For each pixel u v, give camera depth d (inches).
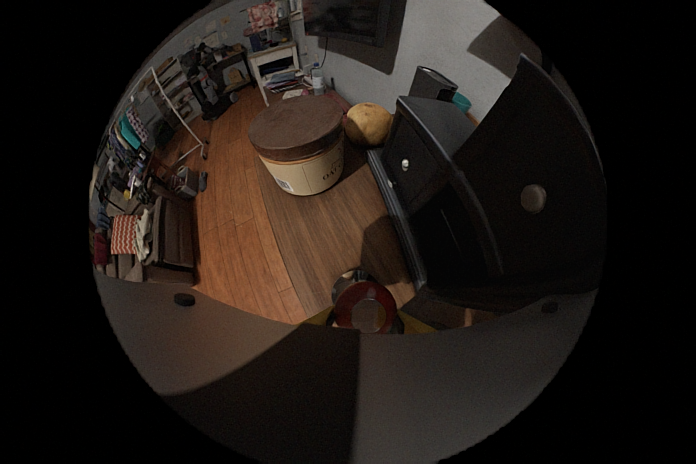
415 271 6.44
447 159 3.86
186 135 62.70
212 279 35.56
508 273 2.50
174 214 30.29
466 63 6.66
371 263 7.12
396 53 11.92
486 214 3.09
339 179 8.75
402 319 3.13
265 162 5.85
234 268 37.43
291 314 34.22
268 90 30.86
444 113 4.76
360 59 17.50
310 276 6.82
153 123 46.08
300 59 37.74
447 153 3.82
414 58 10.69
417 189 6.07
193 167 51.23
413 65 11.53
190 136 61.52
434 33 6.32
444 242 6.75
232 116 65.01
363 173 8.96
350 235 7.58
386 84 17.07
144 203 20.68
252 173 49.23
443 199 5.74
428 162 4.91
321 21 11.46
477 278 3.51
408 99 4.85
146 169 23.34
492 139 2.33
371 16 6.54
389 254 7.30
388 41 11.20
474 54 5.26
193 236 39.85
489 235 3.00
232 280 36.15
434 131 4.14
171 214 28.90
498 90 5.98
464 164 3.39
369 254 7.27
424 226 7.01
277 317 33.65
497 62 4.05
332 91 29.39
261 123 5.28
